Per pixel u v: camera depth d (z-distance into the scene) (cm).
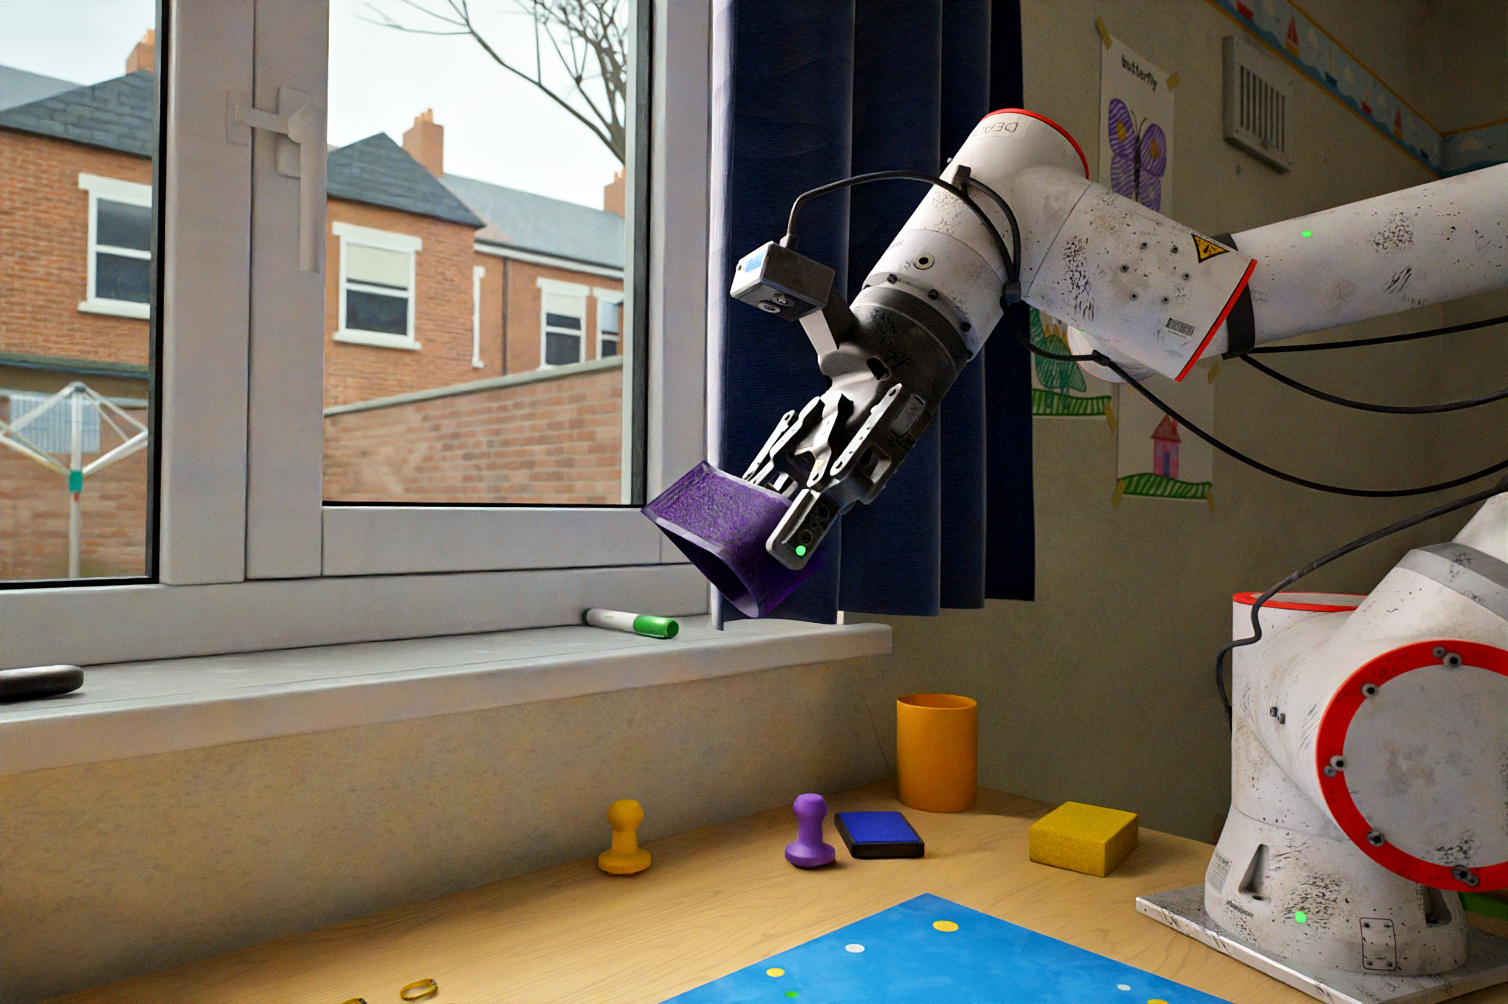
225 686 64.7
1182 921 66.3
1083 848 77.3
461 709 71.3
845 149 83.5
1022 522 104.5
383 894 71.1
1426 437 235.6
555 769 80.3
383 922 67.0
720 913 69.1
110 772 60.1
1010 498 105.3
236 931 64.7
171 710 59.2
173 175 75.8
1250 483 169.4
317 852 68.0
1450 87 242.9
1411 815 47.2
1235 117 161.3
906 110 88.5
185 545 76.1
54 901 58.2
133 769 60.9
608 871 75.2
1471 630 47.6
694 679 85.5
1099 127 136.3
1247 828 65.0
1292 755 53.1
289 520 81.6
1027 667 124.9
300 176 81.4
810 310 55.6
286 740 66.7
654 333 108.1
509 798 77.6
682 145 108.5
